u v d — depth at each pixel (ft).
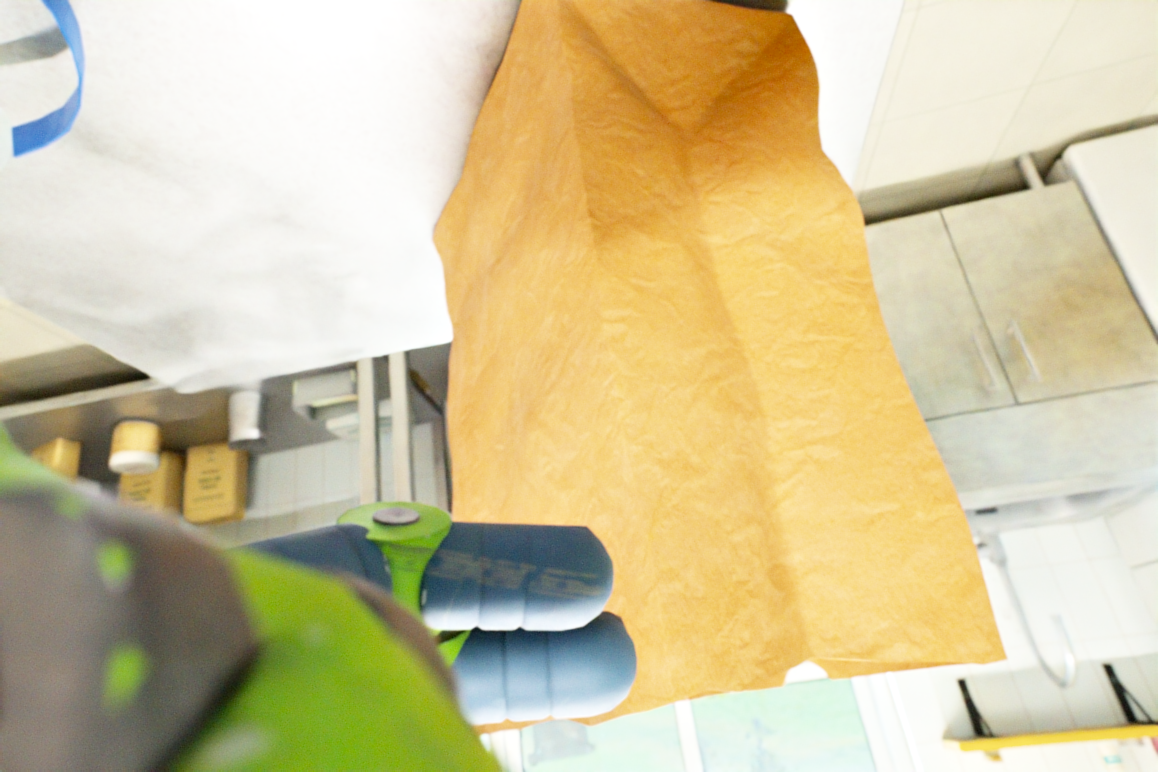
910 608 1.020
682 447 0.973
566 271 1.135
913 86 5.969
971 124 6.498
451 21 1.389
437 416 8.682
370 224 1.874
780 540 1.047
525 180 1.378
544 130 1.296
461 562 0.313
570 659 0.345
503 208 1.456
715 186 1.278
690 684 0.822
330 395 7.174
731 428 1.037
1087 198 6.623
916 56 5.693
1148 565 6.876
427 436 8.875
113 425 7.708
